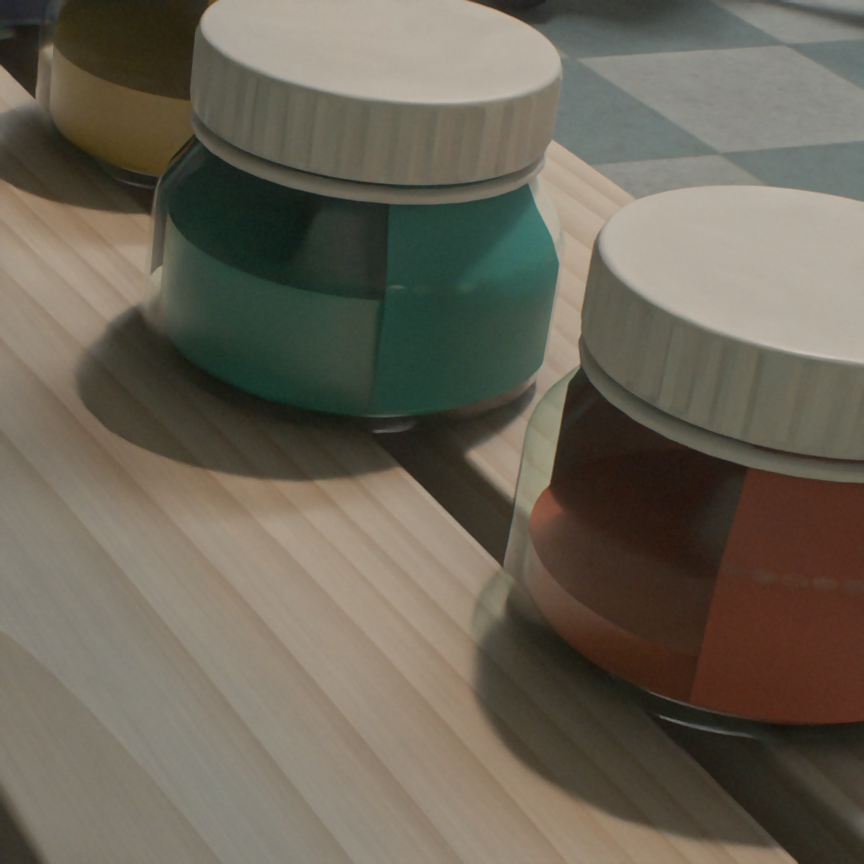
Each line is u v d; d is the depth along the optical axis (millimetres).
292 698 364
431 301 424
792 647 351
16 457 420
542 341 450
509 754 356
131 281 488
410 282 423
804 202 388
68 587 385
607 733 363
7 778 340
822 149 1473
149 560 394
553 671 377
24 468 417
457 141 417
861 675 355
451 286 425
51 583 386
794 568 348
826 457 346
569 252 522
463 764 353
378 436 466
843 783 358
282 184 423
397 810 342
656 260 361
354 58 428
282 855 330
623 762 357
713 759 379
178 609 382
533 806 346
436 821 340
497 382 440
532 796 348
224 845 331
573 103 1502
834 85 1580
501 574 401
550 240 443
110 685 362
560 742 360
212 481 419
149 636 375
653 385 353
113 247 502
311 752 352
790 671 353
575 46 1599
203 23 437
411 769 351
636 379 354
